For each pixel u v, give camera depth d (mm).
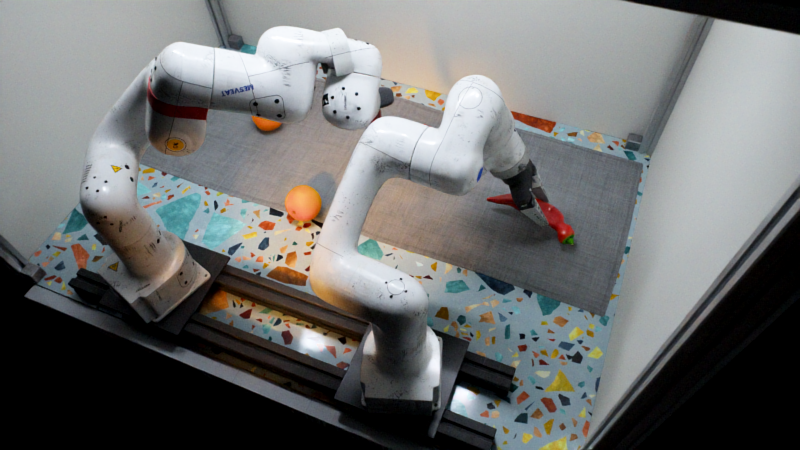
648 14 1088
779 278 359
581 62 1224
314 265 792
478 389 1018
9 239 1147
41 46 1088
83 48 1176
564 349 1054
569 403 999
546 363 1040
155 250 994
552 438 967
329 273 781
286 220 1239
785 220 326
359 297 768
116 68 1270
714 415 1709
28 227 1180
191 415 1753
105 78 1250
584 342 1061
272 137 1377
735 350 432
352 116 809
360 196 800
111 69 1258
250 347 1040
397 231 1212
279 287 1100
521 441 965
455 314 1101
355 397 969
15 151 1102
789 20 239
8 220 1132
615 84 1234
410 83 1459
